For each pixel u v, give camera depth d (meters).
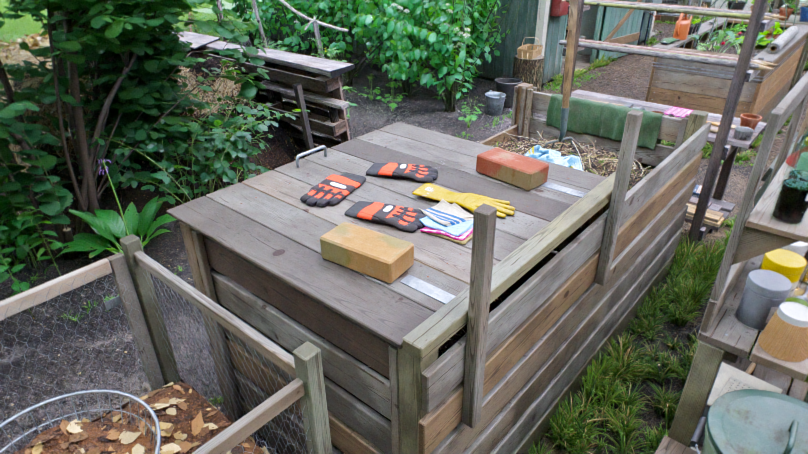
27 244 3.099
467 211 1.735
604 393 2.283
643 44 8.640
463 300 1.292
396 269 1.389
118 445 1.267
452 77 5.387
